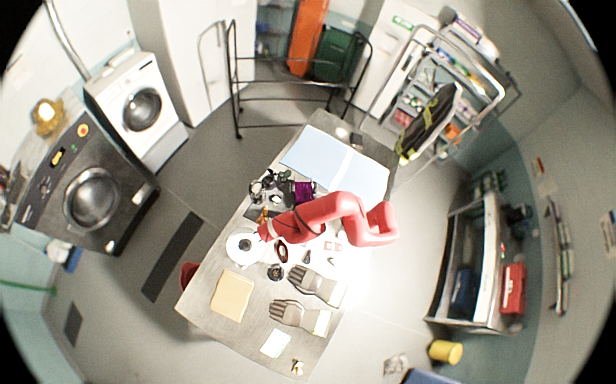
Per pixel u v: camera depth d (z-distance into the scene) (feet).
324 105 8.544
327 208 1.787
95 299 3.308
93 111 3.275
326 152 3.685
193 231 5.239
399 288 5.722
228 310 2.204
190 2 2.718
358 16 5.716
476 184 8.040
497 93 4.732
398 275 5.909
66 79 1.715
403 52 2.935
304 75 9.378
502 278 3.319
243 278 2.493
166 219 5.177
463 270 5.263
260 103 7.857
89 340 2.496
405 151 4.372
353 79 7.512
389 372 4.346
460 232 6.328
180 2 2.486
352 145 3.864
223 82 6.343
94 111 3.313
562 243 1.924
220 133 6.838
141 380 2.704
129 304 3.759
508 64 3.469
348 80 8.820
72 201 2.033
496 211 4.372
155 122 4.498
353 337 4.838
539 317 1.888
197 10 3.106
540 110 3.471
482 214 6.696
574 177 1.923
